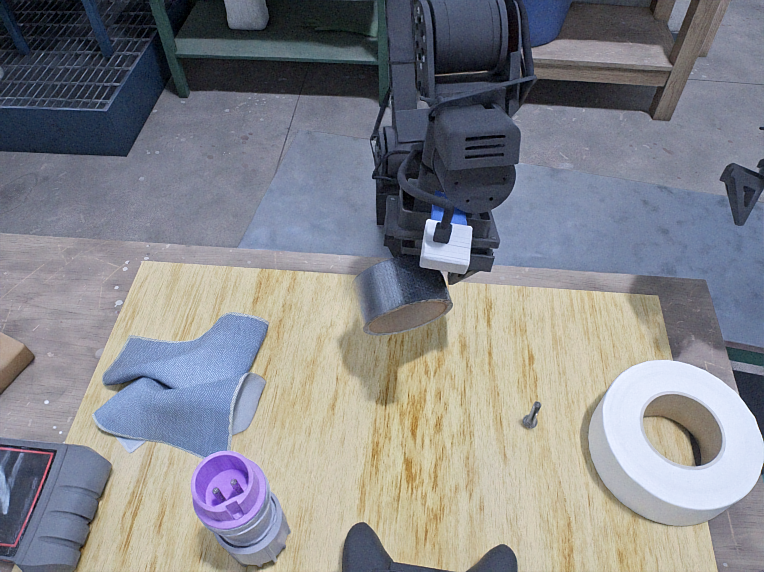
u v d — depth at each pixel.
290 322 0.713
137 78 2.151
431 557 0.551
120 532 0.564
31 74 2.138
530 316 0.717
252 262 0.774
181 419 0.592
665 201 1.011
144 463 0.606
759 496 0.584
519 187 1.032
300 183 1.040
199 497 0.429
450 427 0.630
